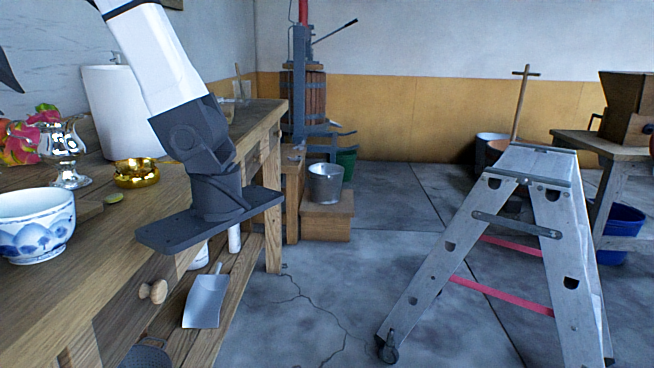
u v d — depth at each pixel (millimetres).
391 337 1281
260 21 3387
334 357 1350
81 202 496
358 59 3458
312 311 1584
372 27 3358
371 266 1927
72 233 400
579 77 3418
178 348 1114
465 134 3647
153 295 489
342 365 1317
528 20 3276
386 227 2359
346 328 1493
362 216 2506
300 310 1589
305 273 1852
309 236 2160
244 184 1032
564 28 3284
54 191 414
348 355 1361
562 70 3404
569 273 940
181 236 416
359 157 3781
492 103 3533
